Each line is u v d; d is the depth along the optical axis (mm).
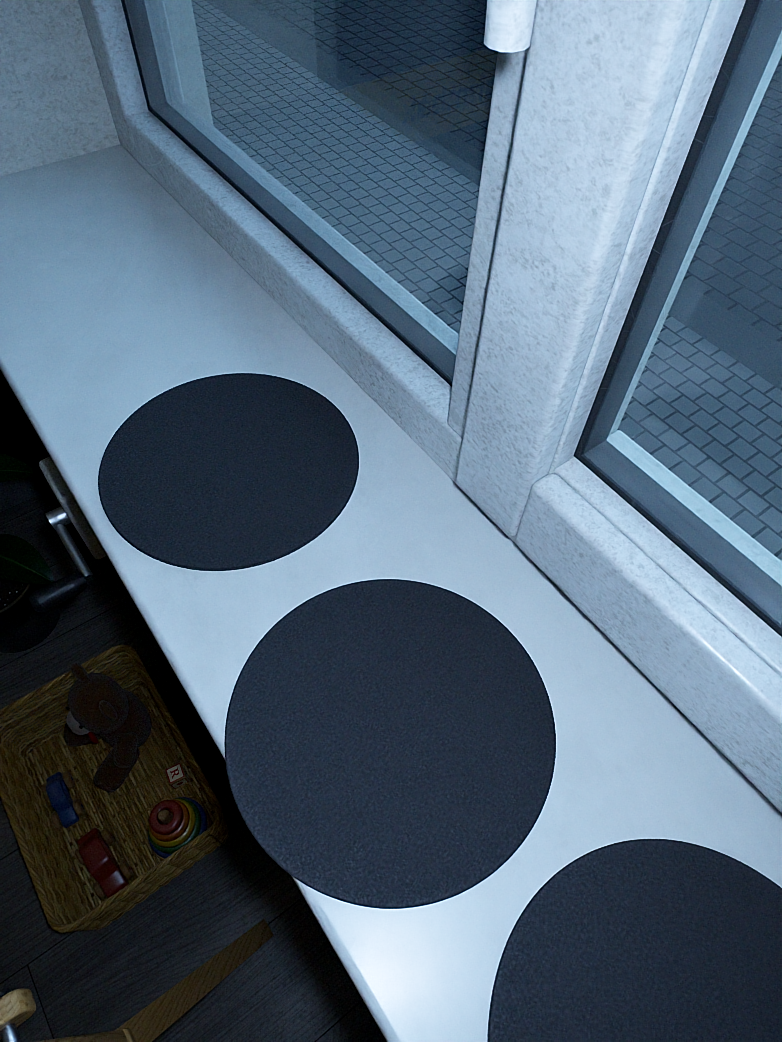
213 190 658
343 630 438
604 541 367
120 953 1152
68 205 725
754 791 390
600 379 352
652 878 358
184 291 645
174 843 1179
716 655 331
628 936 343
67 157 782
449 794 380
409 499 506
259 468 515
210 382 568
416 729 401
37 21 682
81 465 515
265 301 640
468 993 329
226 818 1283
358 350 541
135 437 530
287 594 456
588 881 357
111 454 519
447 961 337
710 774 394
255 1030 1097
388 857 360
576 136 254
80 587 730
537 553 421
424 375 513
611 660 435
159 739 1358
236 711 404
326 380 579
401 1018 323
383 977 332
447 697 413
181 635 435
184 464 515
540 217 287
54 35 698
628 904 351
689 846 368
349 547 479
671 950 340
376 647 431
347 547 479
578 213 270
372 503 503
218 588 457
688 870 361
